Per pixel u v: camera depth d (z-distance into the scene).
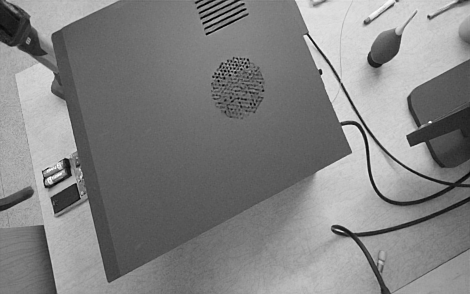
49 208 0.582
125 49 0.420
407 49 0.619
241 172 0.379
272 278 0.540
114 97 0.406
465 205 0.552
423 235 0.545
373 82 0.608
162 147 0.390
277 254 0.548
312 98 0.395
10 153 1.383
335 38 0.630
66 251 0.564
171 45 0.419
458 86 0.584
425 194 0.559
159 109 0.400
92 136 0.396
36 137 0.612
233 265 0.547
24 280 0.585
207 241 0.558
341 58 0.621
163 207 0.374
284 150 0.383
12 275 0.561
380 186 0.565
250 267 0.545
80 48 0.423
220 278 0.544
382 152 0.578
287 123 0.390
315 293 0.532
